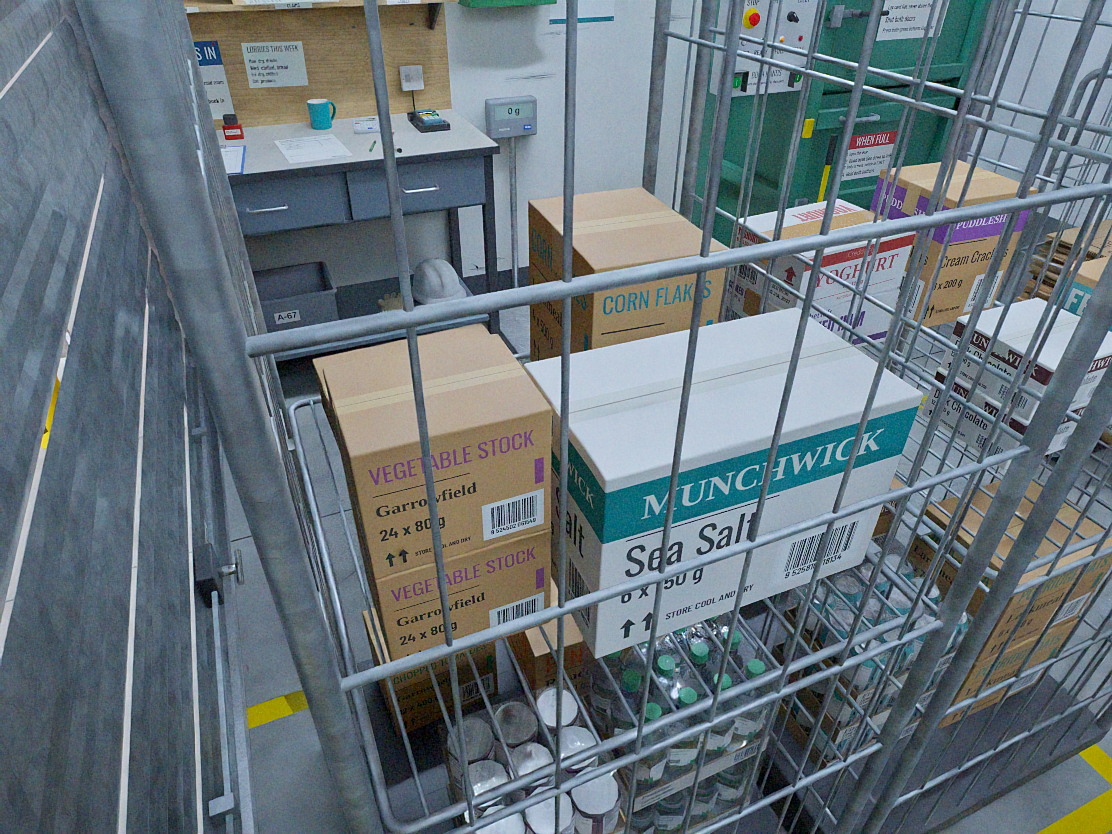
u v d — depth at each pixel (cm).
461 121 285.6
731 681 115.5
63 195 145.5
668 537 55.7
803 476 77.7
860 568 146.6
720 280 103.5
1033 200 51.3
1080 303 113.9
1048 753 151.9
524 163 330.2
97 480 118.4
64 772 80.0
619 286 40.8
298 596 42.5
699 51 119.3
